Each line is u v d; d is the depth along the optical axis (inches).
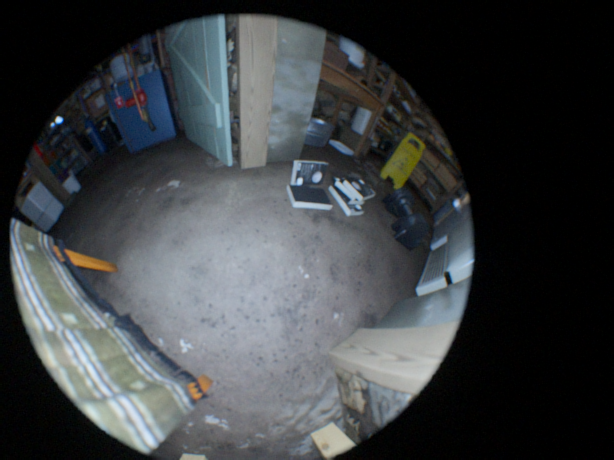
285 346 11.29
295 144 24.55
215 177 24.72
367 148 39.51
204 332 12.18
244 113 15.45
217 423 6.07
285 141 23.54
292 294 14.11
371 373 3.95
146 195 23.31
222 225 18.79
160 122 33.99
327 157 32.60
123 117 23.82
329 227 18.64
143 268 15.60
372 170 33.75
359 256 16.07
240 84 10.69
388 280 13.65
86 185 35.14
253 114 15.86
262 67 8.16
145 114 24.18
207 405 7.54
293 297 13.93
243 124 17.30
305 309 13.17
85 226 20.47
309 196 20.46
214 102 14.52
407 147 15.78
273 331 12.21
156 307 13.21
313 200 20.00
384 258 15.62
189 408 4.45
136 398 2.65
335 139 49.14
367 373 4.33
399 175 24.83
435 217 24.04
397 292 12.36
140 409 2.14
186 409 4.22
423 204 29.56
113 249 17.05
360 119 28.71
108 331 5.91
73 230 20.27
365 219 19.82
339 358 8.19
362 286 13.81
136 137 34.34
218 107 14.75
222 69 8.31
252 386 9.07
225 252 16.77
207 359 10.66
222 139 21.09
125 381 3.72
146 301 13.46
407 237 15.28
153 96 22.95
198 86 13.15
